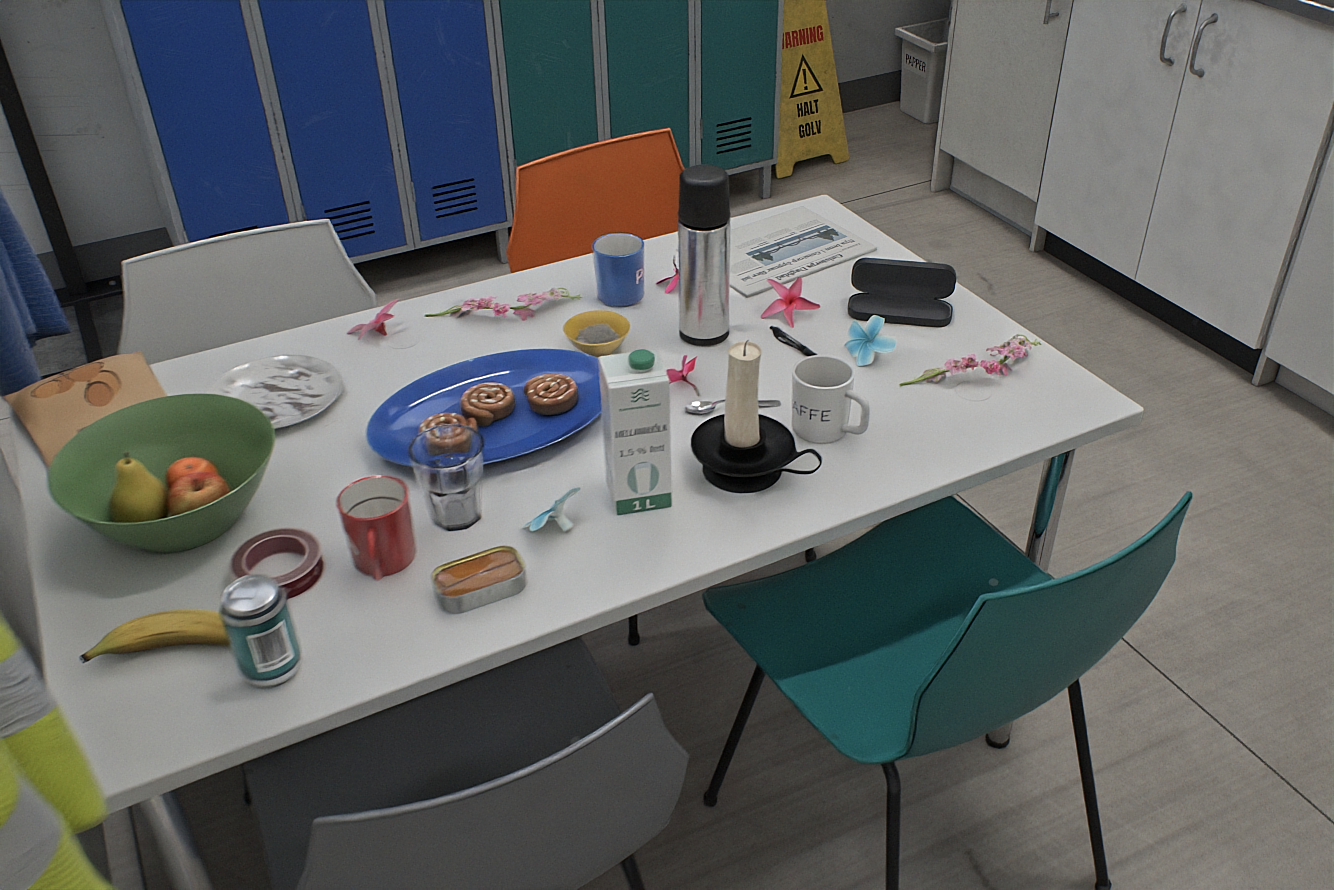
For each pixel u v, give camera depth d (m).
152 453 1.544
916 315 1.872
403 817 1.068
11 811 0.739
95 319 3.334
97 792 0.831
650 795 1.273
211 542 1.470
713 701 2.205
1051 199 3.417
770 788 2.048
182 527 1.377
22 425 1.676
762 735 2.140
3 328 1.712
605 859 1.306
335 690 1.275
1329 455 2.768
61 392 1.659
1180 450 2.792
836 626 1.723
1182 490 2.674
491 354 1.753
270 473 1.580
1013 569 1.791
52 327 1.849
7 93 3.098
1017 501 2.652
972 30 3.540
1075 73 3.199
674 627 2.358
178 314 1.992
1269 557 2.494
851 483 1.543
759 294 1.939
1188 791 2.030
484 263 3.582
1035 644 1.367
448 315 1.901
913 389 1.713
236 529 1.489
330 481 1.564
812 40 3.937
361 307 2.107
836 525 1.480
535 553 1.445
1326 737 2.117
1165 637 2.316
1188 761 2.080
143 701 1.267
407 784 1.518
